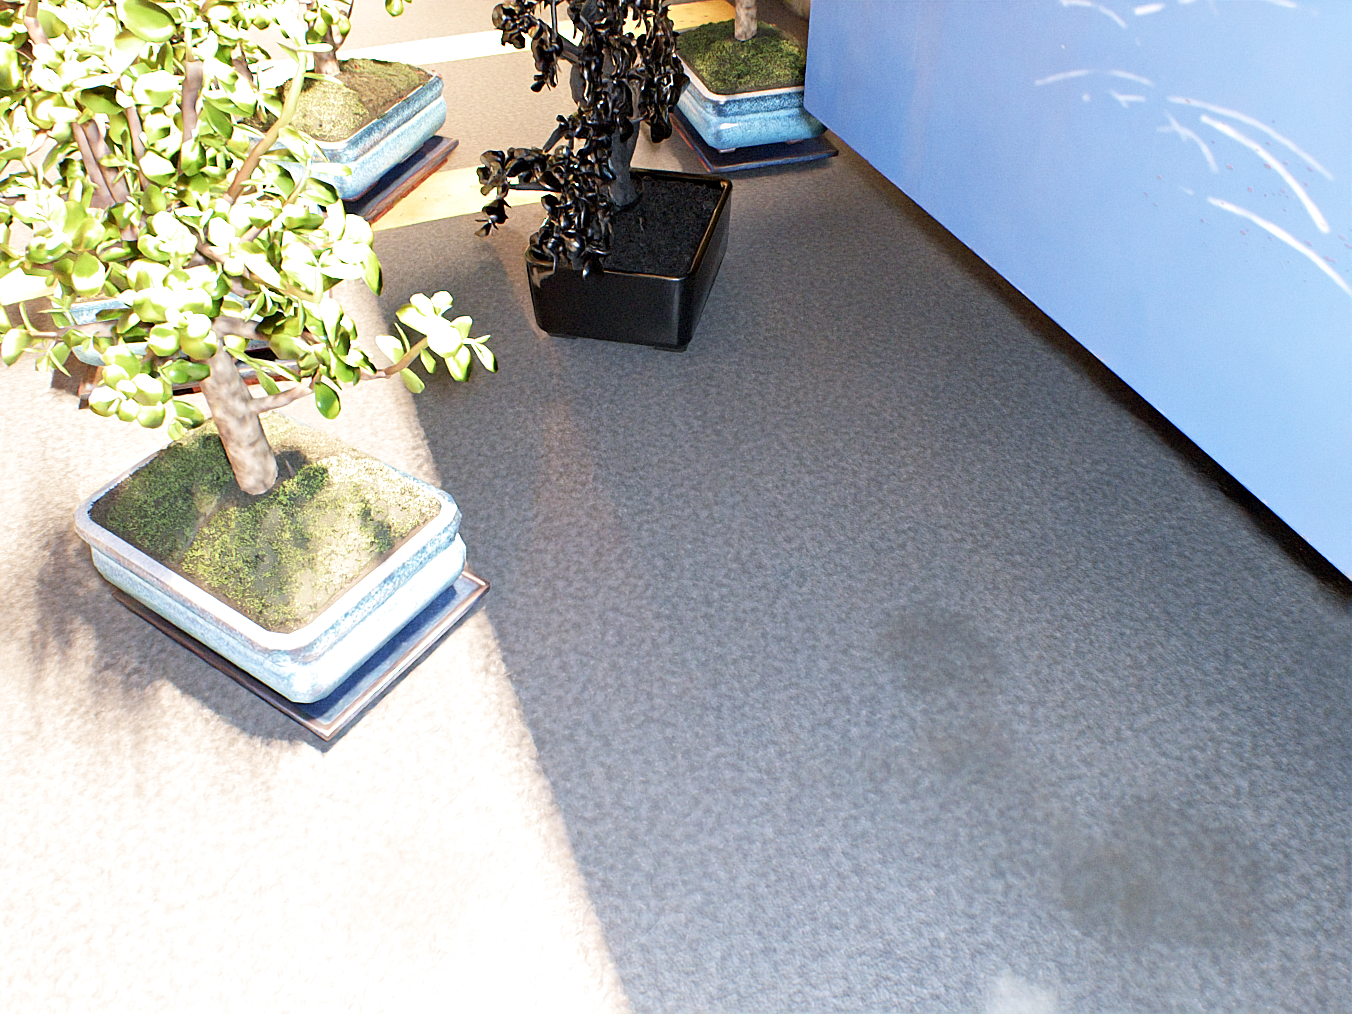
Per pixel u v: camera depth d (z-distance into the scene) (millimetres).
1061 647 571
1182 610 590
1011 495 658
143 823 494
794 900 468
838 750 524
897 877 475
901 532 635
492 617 587
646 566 615
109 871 476
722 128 927
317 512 508
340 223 412
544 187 668
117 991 436
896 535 633
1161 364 421
